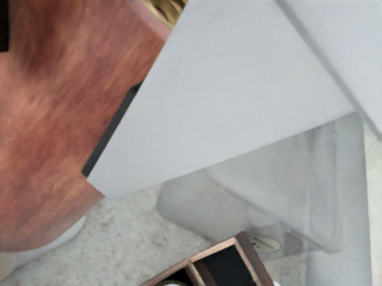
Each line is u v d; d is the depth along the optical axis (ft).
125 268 1.253
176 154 0.178
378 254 1.478
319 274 1.817
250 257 1.146
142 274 1.293
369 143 1.889
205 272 1.349
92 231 1.213
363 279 1.601
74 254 1.147
